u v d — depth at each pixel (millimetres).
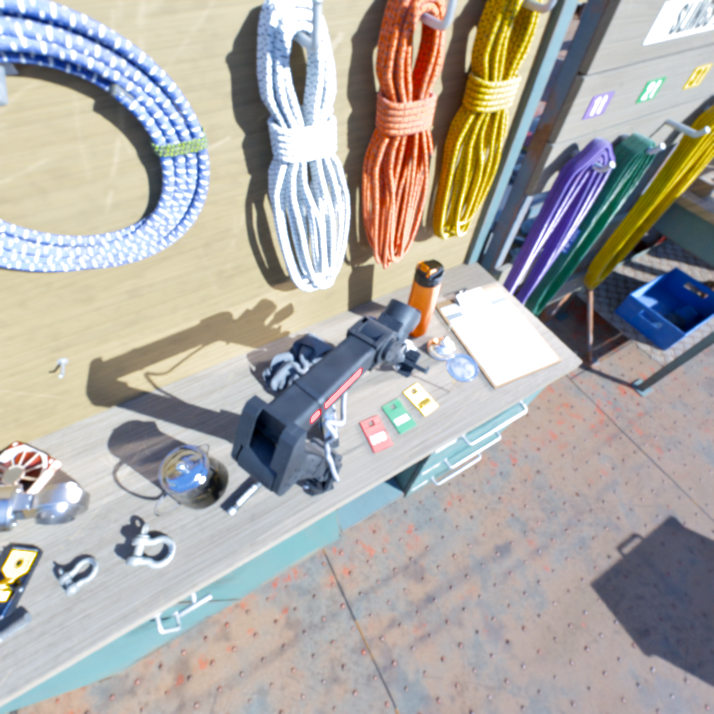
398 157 688
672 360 1700
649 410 1844
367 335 585
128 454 845
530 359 1016
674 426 1798
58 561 723
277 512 784
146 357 841
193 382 954
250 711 1194
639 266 2144
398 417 911
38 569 715
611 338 2094
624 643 1318
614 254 1530
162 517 773
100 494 795
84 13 413
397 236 868
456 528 1516
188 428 884
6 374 697
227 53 503
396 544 1477
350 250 915
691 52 906
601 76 810
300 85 578
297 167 602
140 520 768
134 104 457
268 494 804
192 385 949
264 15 462
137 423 888
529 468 1664
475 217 1075
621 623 1351
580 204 1067
